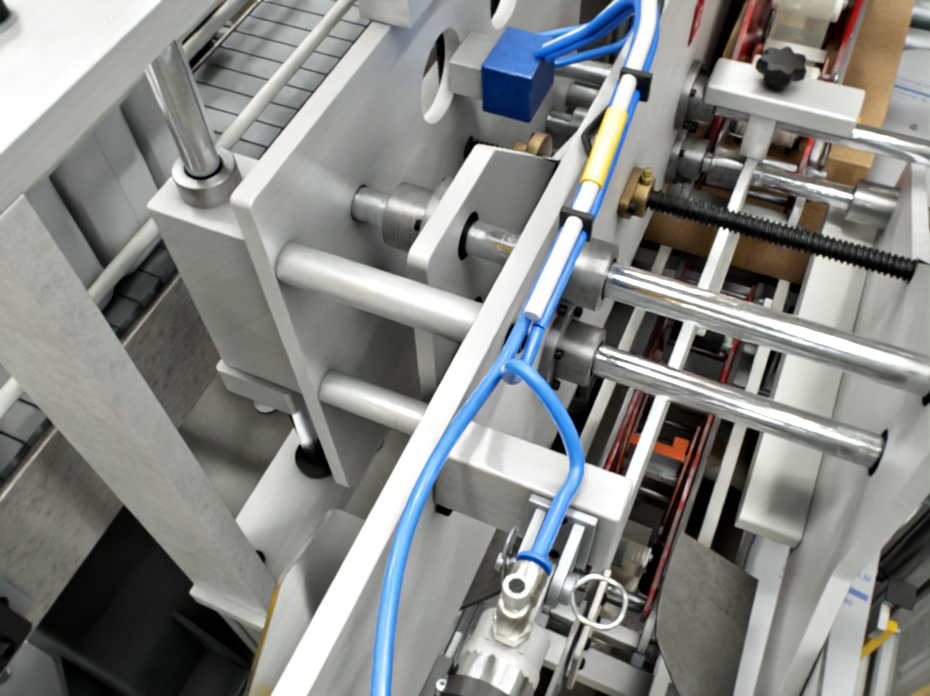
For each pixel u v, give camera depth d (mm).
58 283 370
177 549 655
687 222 1069
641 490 1122
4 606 561
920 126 1154
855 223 792
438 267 455
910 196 674
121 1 372
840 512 527
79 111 350
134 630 1292
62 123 344
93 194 576
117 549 1181
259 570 665
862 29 1031
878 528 443
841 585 494
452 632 799
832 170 923
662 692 809
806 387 696
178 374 686
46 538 601
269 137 724
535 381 327
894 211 728
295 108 744
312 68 774
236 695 1501
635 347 1421
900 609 933
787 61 669
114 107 548
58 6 372
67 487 604
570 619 889
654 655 1155
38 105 335
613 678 858
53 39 359
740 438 957
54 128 341
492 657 298
